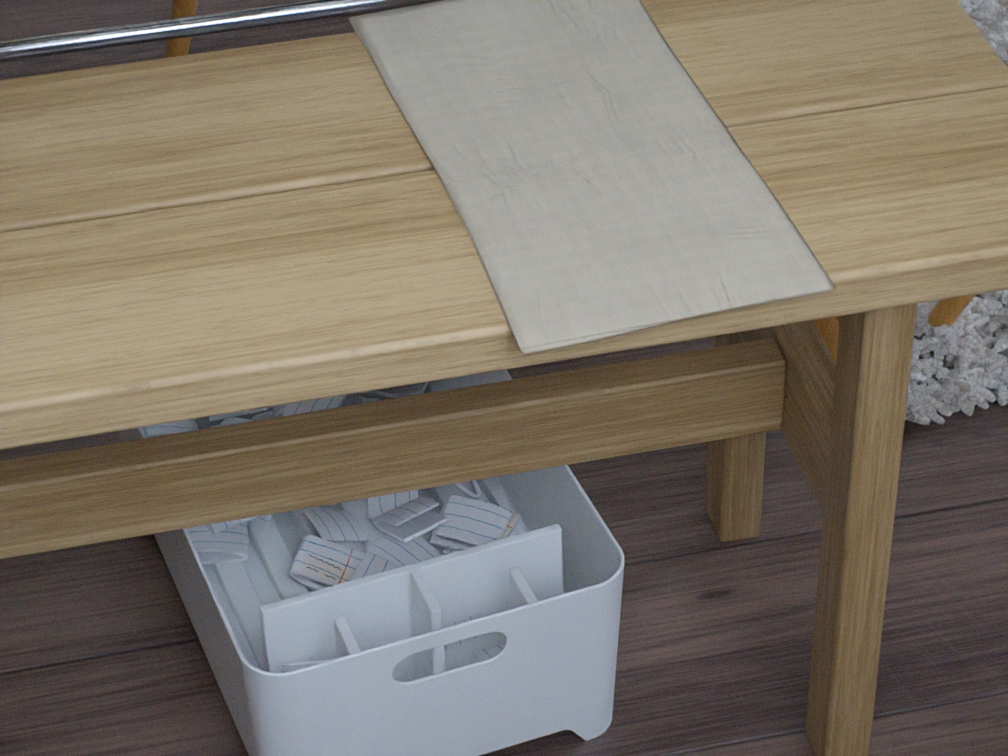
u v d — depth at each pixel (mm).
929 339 2061
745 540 1914
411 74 1589
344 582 1806
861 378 1509
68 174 1515
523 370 2077
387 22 1638
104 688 1806
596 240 1449
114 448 1603
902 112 1550
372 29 1632
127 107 1571
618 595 1687
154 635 1847
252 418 1972
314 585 1812
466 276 1428
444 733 1697
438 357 1393
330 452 1618
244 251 1451
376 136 1540
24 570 1903
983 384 2020
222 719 1780
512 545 1706
